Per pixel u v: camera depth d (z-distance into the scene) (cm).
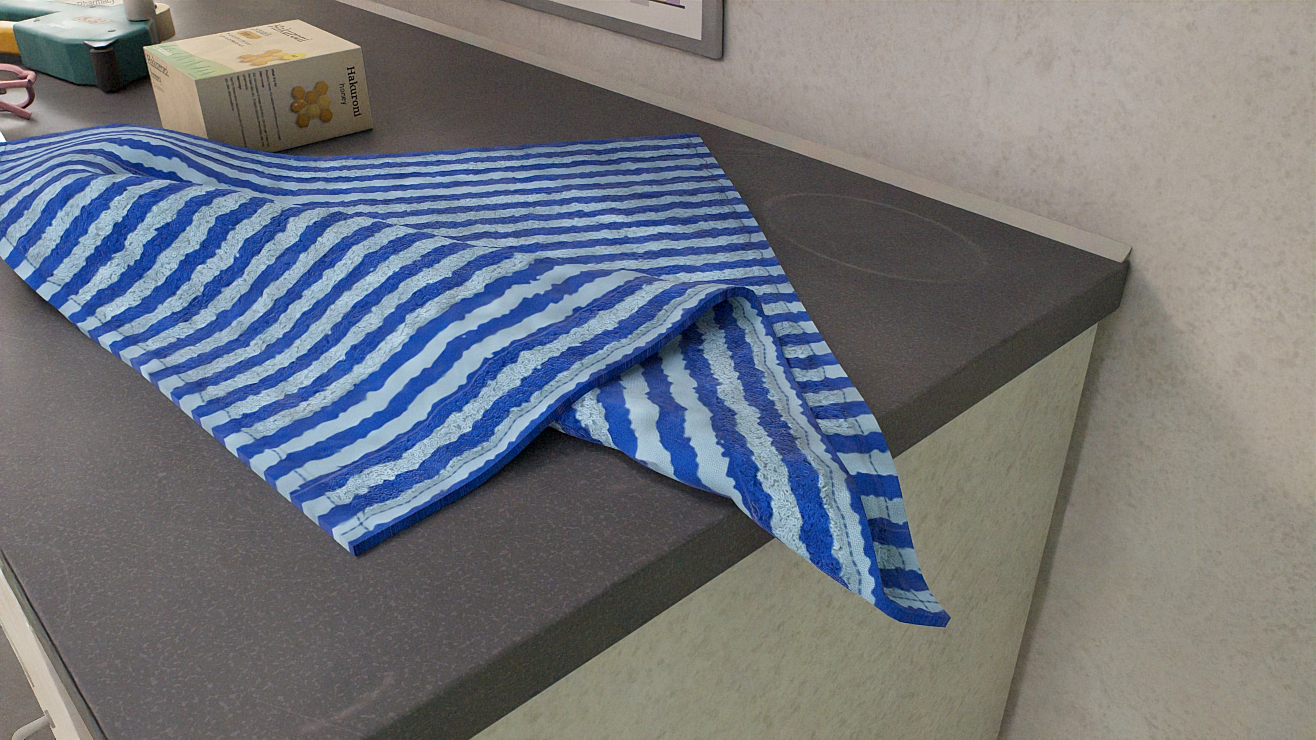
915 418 40.1
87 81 74.4
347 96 63.8
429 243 44.1
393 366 39.1
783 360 40.2
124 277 45.0
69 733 70.5
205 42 64.5
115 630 29.5
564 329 40.0
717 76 65.5
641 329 40.1
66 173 47.4
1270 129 42.9
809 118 61.2
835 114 59.7
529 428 35.9
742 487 33.2
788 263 49.2
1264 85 42.5
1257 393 47.3
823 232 52.2
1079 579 58.7
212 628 29.6
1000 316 44.8
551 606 30.3
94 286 45.0
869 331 43.7
